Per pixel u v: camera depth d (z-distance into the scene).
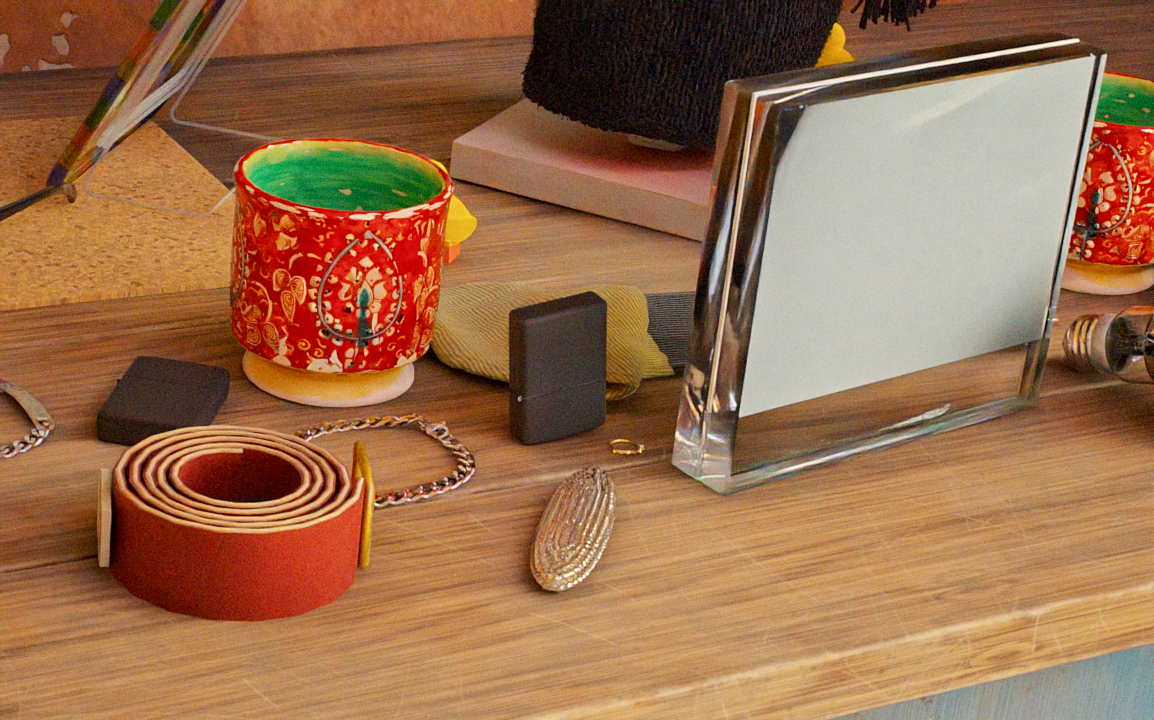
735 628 0.963
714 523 1.035
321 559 0.936
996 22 1.697
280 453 0.972
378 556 0.982
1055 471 1.110
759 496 1.060
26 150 1.306
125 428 1.036
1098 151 1.258
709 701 0.931
